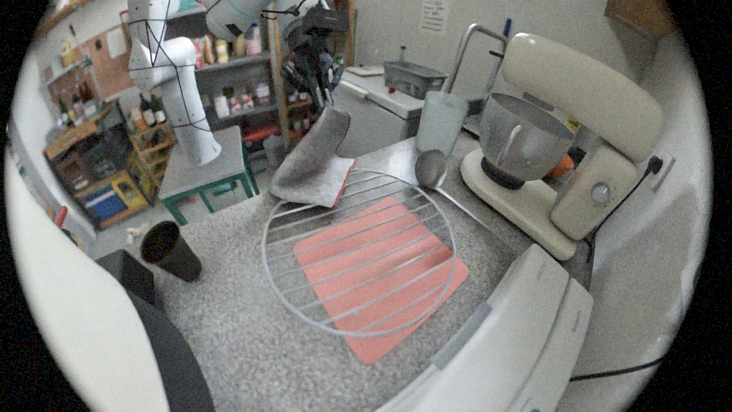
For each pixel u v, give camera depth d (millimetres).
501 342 146
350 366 186
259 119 1977
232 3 283
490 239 332
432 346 204
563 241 280
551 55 220
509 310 172
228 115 1448
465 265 291
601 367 79
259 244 303
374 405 150
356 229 338
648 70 229
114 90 896
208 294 227
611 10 248
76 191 710
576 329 133
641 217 167
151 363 77
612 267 194
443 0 927
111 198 1014
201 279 241
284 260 287
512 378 115
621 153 174
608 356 81
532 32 642
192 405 85
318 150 363
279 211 357
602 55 414
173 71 408
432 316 235
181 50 409
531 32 646
